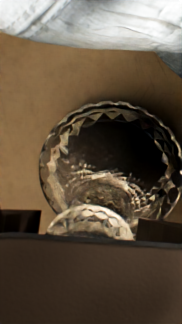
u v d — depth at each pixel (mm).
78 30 192
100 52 242
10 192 259
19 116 249
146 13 181
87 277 71
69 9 191
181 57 231
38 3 193
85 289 71
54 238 71
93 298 71
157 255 73
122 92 247
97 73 245
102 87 247
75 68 244
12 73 244
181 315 74
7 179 257
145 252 73
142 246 73
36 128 251
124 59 243
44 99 248
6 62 243
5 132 251
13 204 260
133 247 73
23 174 257
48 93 247
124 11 182
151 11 181
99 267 72
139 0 179
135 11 181
